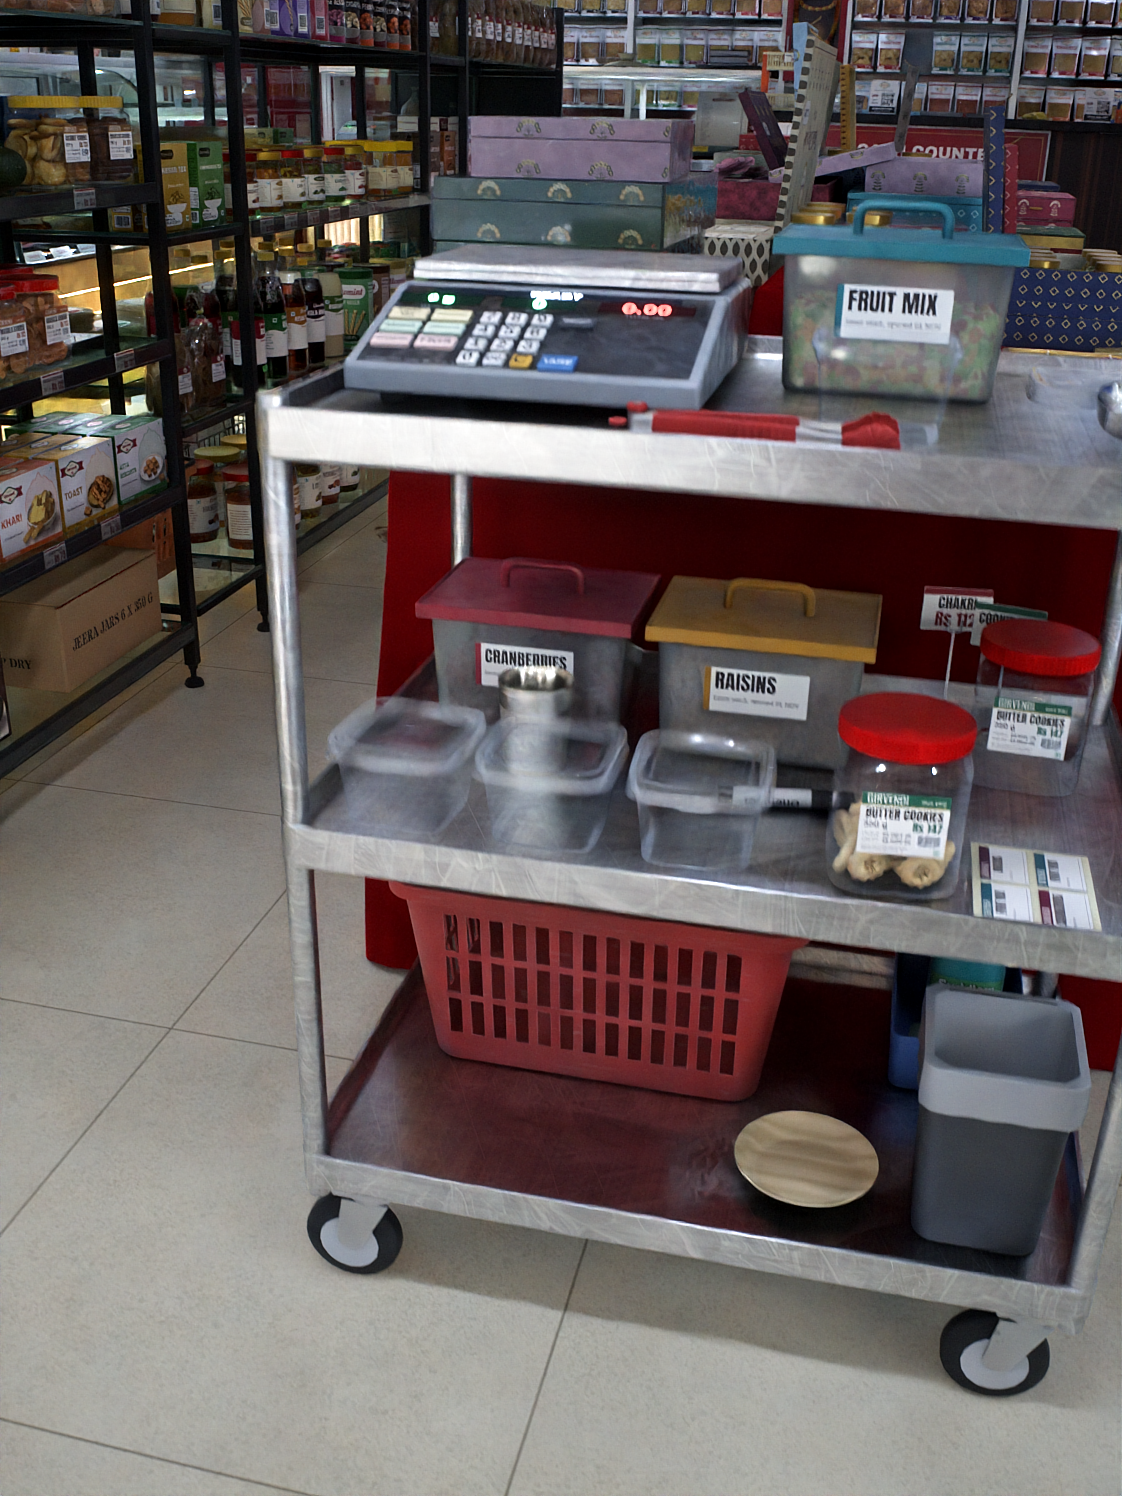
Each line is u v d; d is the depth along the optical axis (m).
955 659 1.655
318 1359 1.370
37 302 2.263
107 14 2.507
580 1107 1.490
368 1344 1.388
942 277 1.995
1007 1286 1.251
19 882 2.186
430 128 3.865
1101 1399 1.342
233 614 3.332
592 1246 1.517
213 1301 1.433
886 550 1.622
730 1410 1.326
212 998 1.918
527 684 1.409
